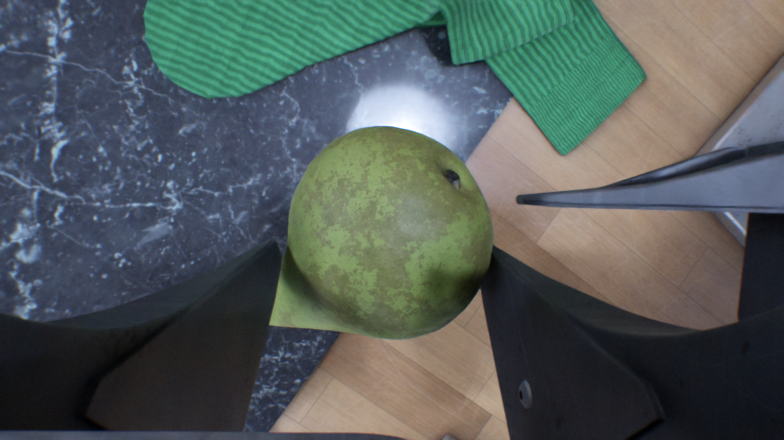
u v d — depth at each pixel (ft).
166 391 0.259
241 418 0.396
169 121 1.015
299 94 1.050
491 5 1.021
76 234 1.006
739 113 1.186
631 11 1.157
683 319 1.243
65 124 0.987
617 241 1.199
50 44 0.971
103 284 1.021
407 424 1.155
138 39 0.994
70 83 0.982
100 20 0.981
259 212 1.057
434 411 1.162
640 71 1.158
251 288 0.400
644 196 0.418
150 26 0.983
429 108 1.095
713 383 0.170
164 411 0.258
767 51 1.219
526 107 1.124
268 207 1.059
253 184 1.051
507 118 1.133
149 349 0.237
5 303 0.996
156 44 0.987
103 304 1.024
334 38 1.035
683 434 0.187
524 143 1.143
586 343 0.261
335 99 1.062
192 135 1.024
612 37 1.140
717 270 1.247
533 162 1.150
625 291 1.213
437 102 1.096
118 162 1.007
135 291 1.032
